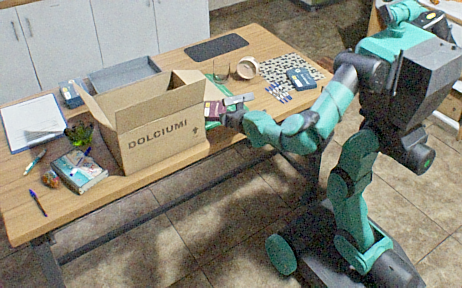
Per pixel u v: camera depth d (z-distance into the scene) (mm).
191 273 2216
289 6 4799
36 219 1439
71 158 1627
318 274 2046
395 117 1490
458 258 2315
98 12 3201
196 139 1723
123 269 2226
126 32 3416
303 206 2575
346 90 1318
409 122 1451
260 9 4723
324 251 2146
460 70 1439
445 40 1492
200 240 2373
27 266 2230
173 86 1863
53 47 3125
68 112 1892
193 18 3734
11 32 2906
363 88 1418
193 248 2333
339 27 4419
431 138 3082
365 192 2670
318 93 2040
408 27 1542
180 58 2267
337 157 2911
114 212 2513
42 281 2166
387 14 1416
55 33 3085
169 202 2347
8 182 1565
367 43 1459
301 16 4605
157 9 3483
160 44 3659
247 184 2704
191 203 2576
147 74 2134
